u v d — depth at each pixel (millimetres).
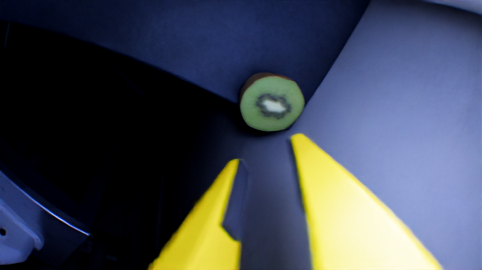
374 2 129
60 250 220
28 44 198
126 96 888
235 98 171
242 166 66
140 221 844
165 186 889
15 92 355
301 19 138
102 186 293
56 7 72
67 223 183
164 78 897
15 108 384
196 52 139
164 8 110
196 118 713
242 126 328
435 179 67
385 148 107
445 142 64
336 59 173
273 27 139
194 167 514
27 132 561
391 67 111
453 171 56
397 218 83
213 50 141
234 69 155
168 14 114
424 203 70
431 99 77
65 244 211
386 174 101
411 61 93
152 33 120
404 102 98
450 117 62
